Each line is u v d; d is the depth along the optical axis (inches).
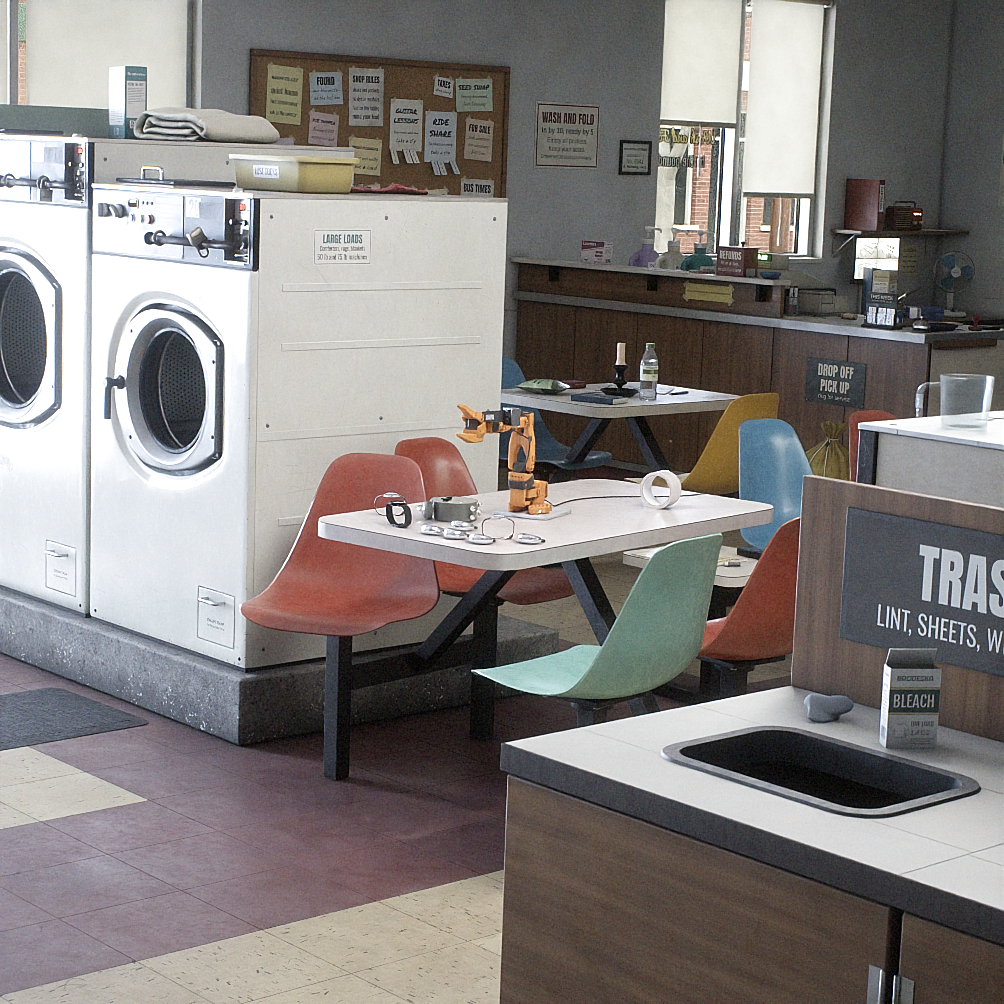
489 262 251.11
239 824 208.29
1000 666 103.56
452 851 202.55
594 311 430.43
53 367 261.52
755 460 271.56
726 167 489.47
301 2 401.73
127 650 250.45
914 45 518.91
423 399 247.53
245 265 230.55
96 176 253.28
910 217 515.54
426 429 248.36
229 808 213.19
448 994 168.15
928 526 106.10
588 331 432.15
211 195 234.00
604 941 96.74
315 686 240.54
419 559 226.37
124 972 170.23
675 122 472.50
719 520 215.74
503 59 435.61
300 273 233.74
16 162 264.46
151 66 385.17
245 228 231.94
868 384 380.72
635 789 94.21
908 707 102.03
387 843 204.20
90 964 171.63
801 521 112.34
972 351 378.83
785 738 104.15
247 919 182.85
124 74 280.47
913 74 520.20
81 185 255.12
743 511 220.15
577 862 97.66
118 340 251.19
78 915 182.35
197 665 240.03
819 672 112.25
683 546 185.63
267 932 180.00
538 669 198.03
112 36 379.20
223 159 264.43
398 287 242.68
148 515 248.48
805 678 112.99
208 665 239.53
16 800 213.29
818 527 111.52
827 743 102.47
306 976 170.76
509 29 435.53
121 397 250.63
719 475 306.51
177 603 245.42
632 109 460.98
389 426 244.72
